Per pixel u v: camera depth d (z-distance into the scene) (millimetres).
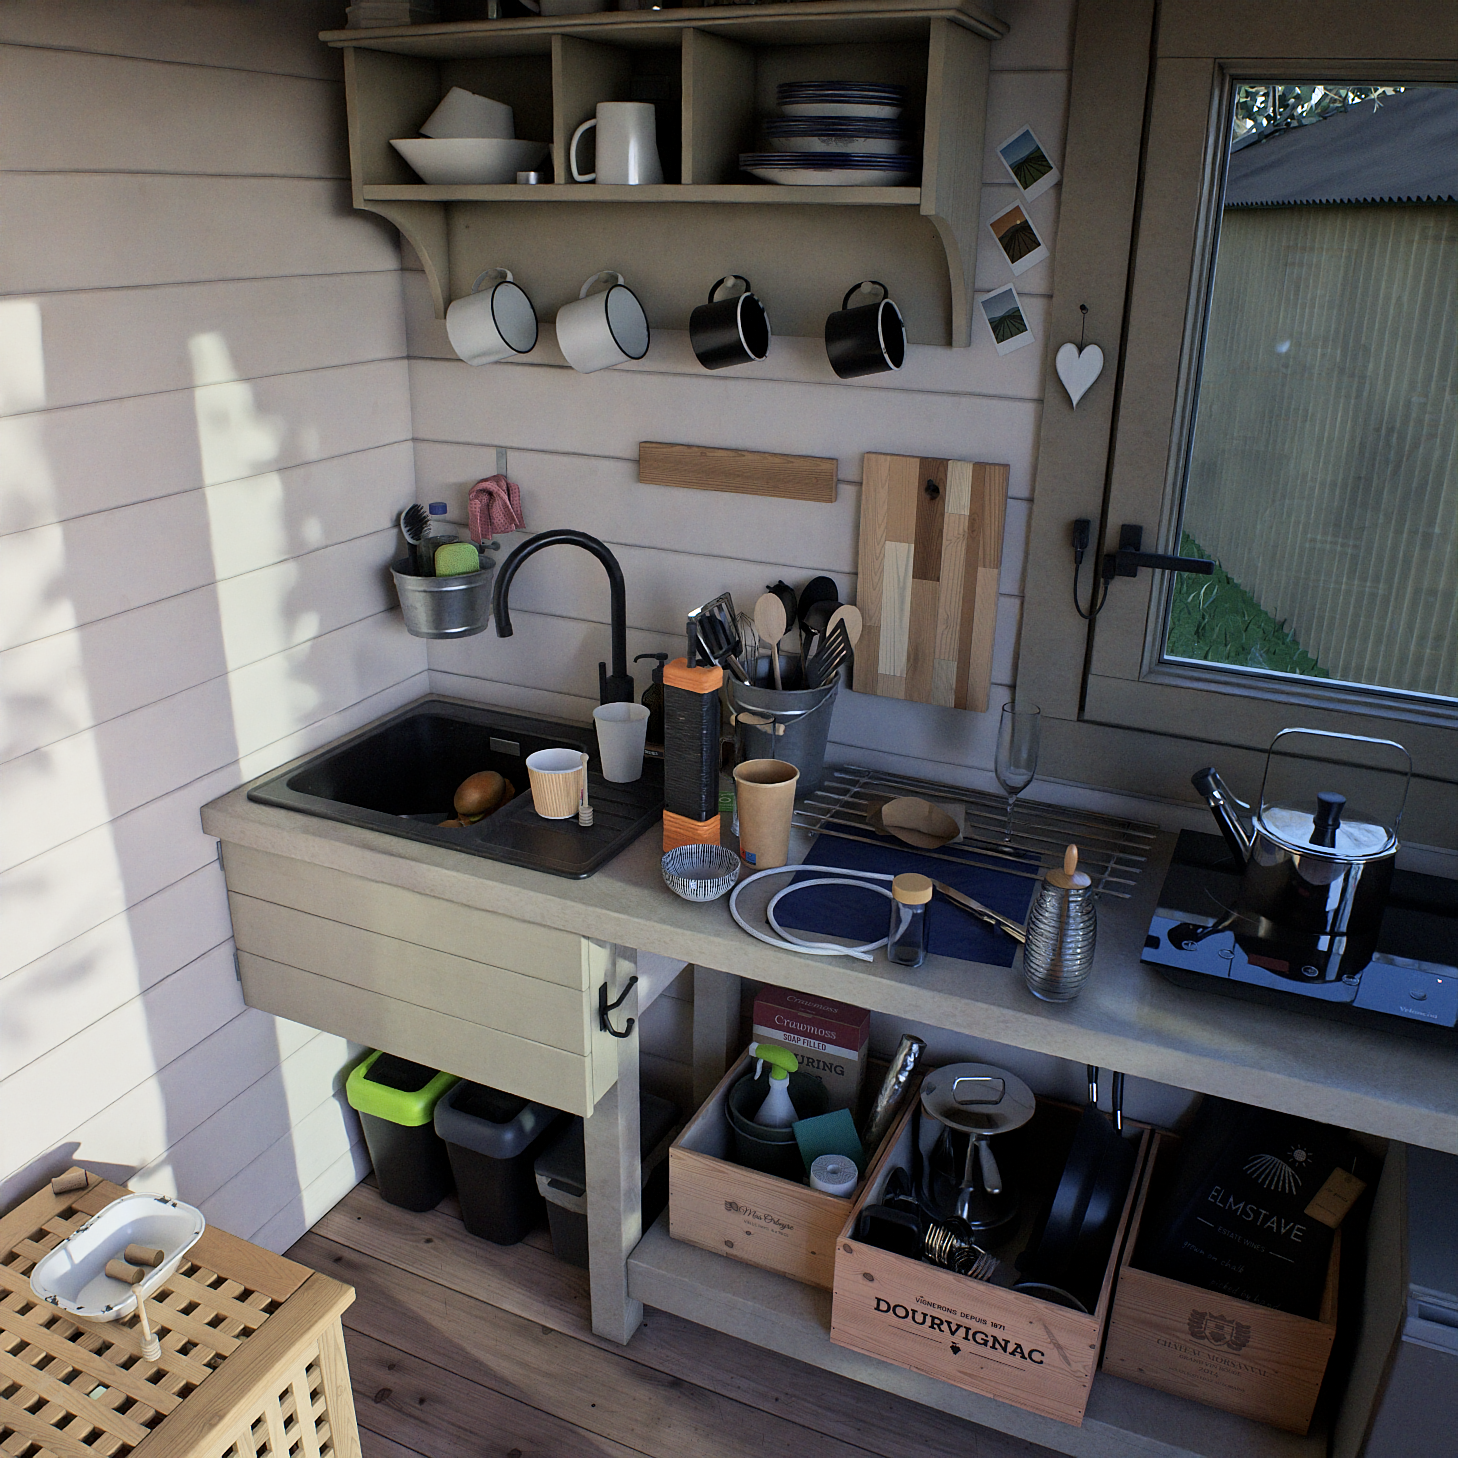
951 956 1605
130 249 1683
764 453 2004
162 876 1922
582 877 1774
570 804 1931
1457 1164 1660
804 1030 2255
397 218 1992
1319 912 1532
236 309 1867
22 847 1689
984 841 1869
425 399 2246
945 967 1583
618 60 1845
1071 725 1941
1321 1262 1870
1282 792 1843
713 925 1667
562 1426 2000
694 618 1937
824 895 1744
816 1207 1983
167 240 1734
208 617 1923
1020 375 1822
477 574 2156
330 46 1938
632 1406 2039
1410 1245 1525
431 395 2238
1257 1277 1907
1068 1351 1759
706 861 1786
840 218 1839
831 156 1566
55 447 1634
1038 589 1894
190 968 2004
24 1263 1623
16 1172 1760
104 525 1723
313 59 1912
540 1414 2020
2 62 1468
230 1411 1428
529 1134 2268
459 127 1853
